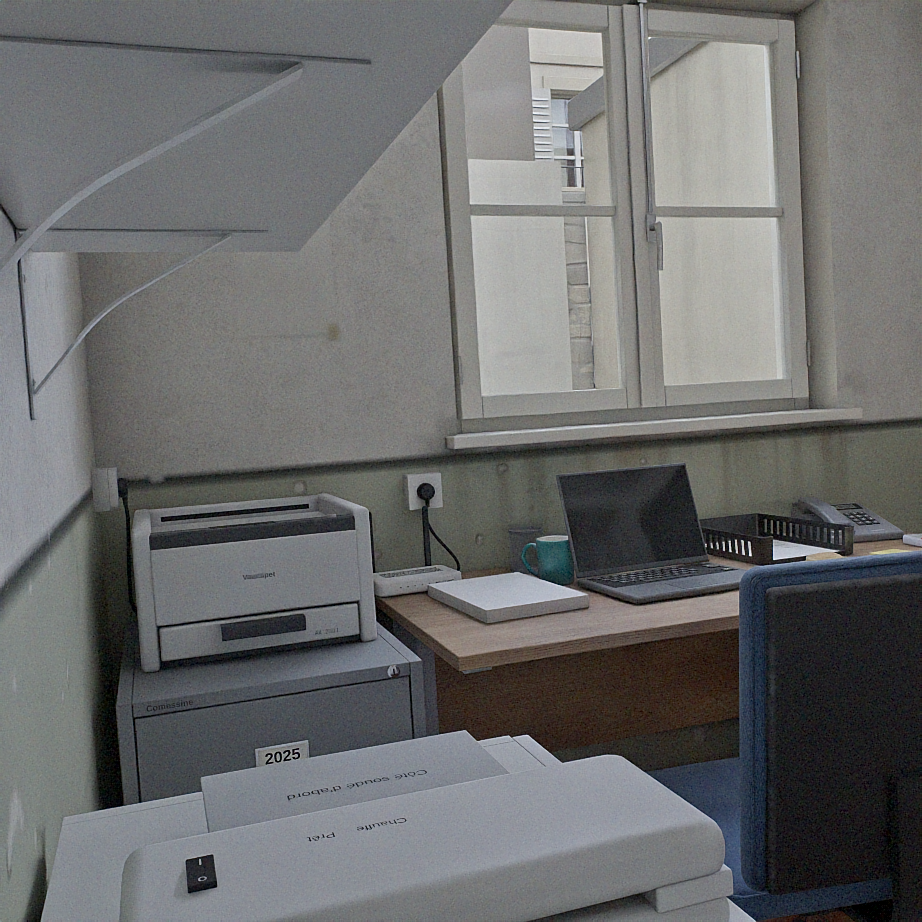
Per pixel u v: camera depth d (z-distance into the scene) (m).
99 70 0.522
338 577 1.618
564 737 2.097
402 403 2.134
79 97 0.562
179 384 1.977
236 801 0.731
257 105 0.595
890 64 2.542
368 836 0.564
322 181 0.796
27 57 0.491
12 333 0.838
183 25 0.470
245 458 2.025
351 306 2.090
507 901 0.509
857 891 1.236
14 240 0.905
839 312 2.514
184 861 0.547
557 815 0.577
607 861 0.530
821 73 2.490
